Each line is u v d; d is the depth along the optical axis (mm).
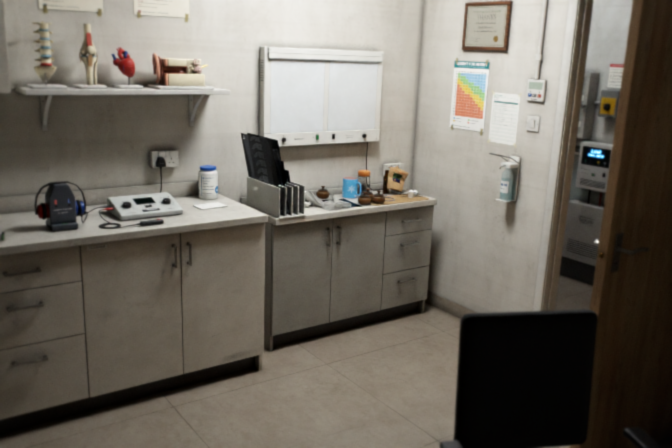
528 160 3895
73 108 3326
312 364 3754
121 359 3154
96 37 3313
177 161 3654
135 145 3548
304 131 4062
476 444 2000
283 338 3986
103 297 3035
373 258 4169
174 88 3381
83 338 3024
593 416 2702
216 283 3357
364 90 4251
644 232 2609
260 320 3562
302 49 3908
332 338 4105
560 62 3644
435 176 4546
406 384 3568
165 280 3193
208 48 3660
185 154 3721
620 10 4914
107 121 3436
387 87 4433
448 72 4337
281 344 3987
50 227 2970
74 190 3418
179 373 3351
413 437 3076
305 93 4005
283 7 3865
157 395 3355
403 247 4296
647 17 2303
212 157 3820
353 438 3049
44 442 2923
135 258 3082
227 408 3260
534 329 1968
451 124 4364
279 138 3967
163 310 3222
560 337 1985
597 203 5253
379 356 3886
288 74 3910
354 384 3546
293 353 3881
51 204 2943
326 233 3913
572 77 3612
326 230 3908
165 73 3393
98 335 3062
